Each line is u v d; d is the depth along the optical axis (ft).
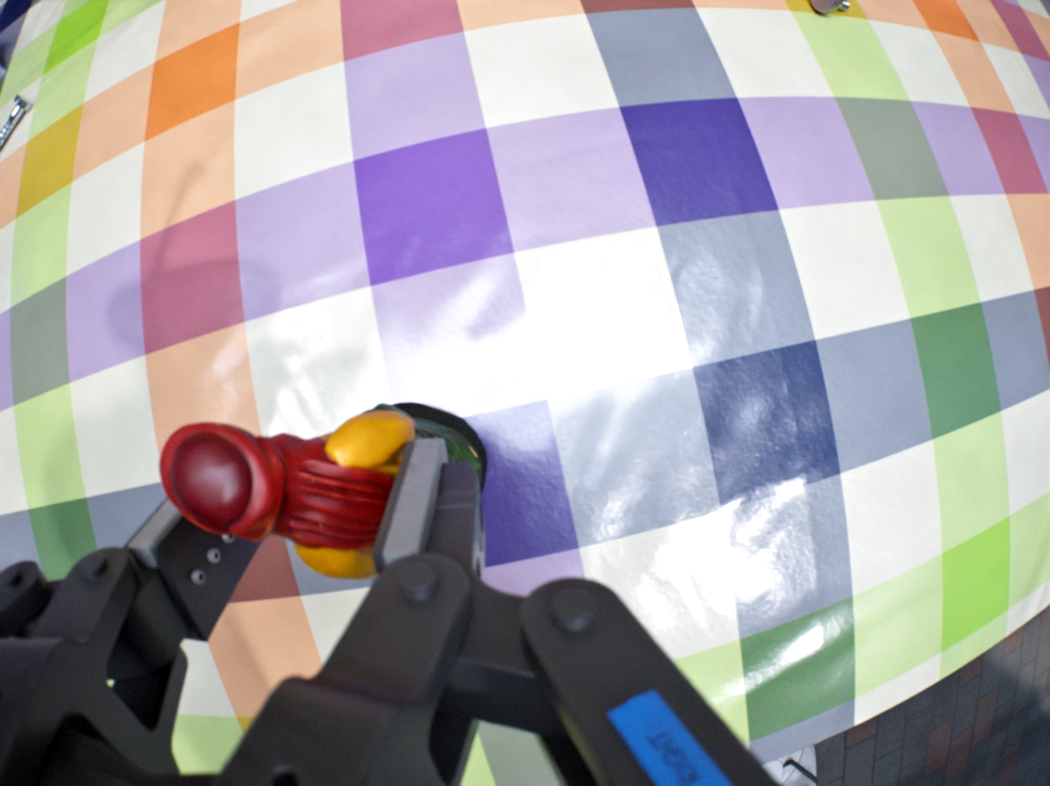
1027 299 0.598
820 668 0.570
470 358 0.583
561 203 0.592
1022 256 0.602
